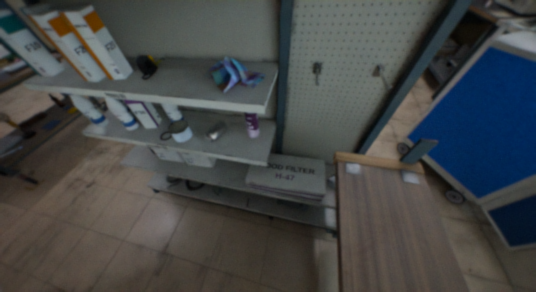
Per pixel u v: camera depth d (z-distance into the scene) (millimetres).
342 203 574
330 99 809
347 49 639
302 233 1395
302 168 1064
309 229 1410
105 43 654
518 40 1011
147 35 788
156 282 1264
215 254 1348
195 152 898
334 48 646
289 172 1053
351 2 539
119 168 1961
